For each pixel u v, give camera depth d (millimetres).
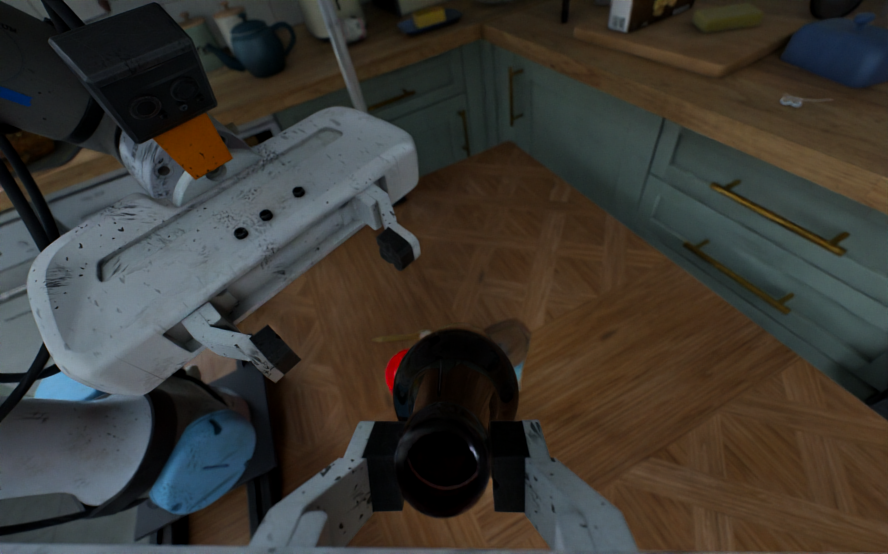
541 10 1028
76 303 162
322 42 1151
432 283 702
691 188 716
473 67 1152
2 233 863
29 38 192
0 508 1267
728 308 575
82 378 150
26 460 241
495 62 1122
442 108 1191
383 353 618
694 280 617
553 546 89
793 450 442
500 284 675
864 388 595
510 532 432
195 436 326
